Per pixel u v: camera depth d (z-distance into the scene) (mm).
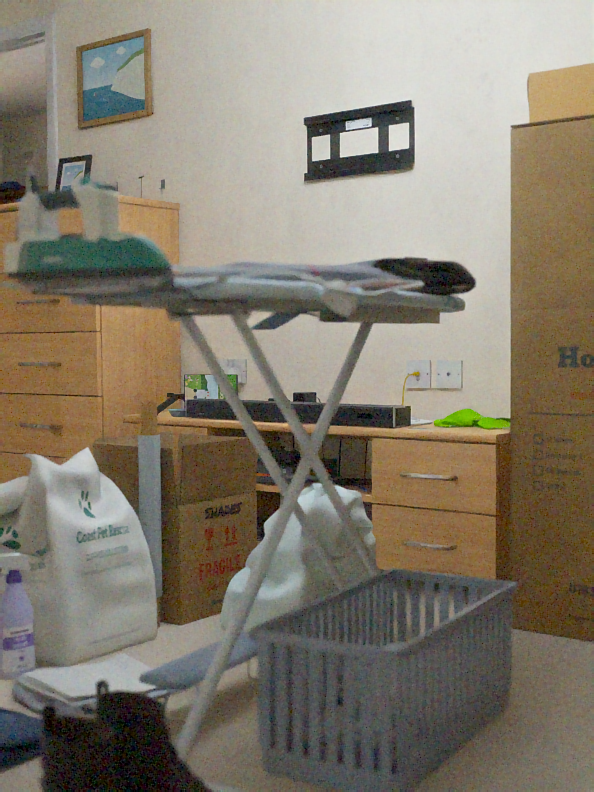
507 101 3137
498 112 3156
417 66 3316
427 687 1710
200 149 3884
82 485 2457
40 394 4171
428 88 3296
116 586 2442
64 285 1546
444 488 2860
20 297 3888
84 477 2458
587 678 2214
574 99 2498
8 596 2243
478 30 3183
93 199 1526
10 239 3907
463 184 3238
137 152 4082
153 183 4038
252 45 3713
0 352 3974
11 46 4578
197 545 2690
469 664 1862
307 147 3585
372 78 3419
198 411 3415
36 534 2409
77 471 2443
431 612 2137
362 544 2106
